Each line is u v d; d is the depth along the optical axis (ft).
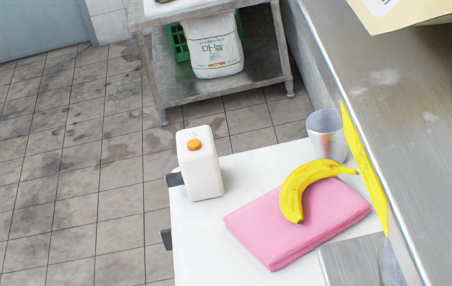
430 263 0.760
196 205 3.901
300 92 11.128
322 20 1.266
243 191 3.916
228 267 3.470
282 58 10.641
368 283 2.144
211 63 10.935
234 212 3.684
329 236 3.462
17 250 9.403
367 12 1.067
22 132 11.877
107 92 12.365
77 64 13.484
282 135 10.312
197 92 10.918
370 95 1.046
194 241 3.671
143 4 10.526
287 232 3.469
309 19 1.281
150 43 13.548
